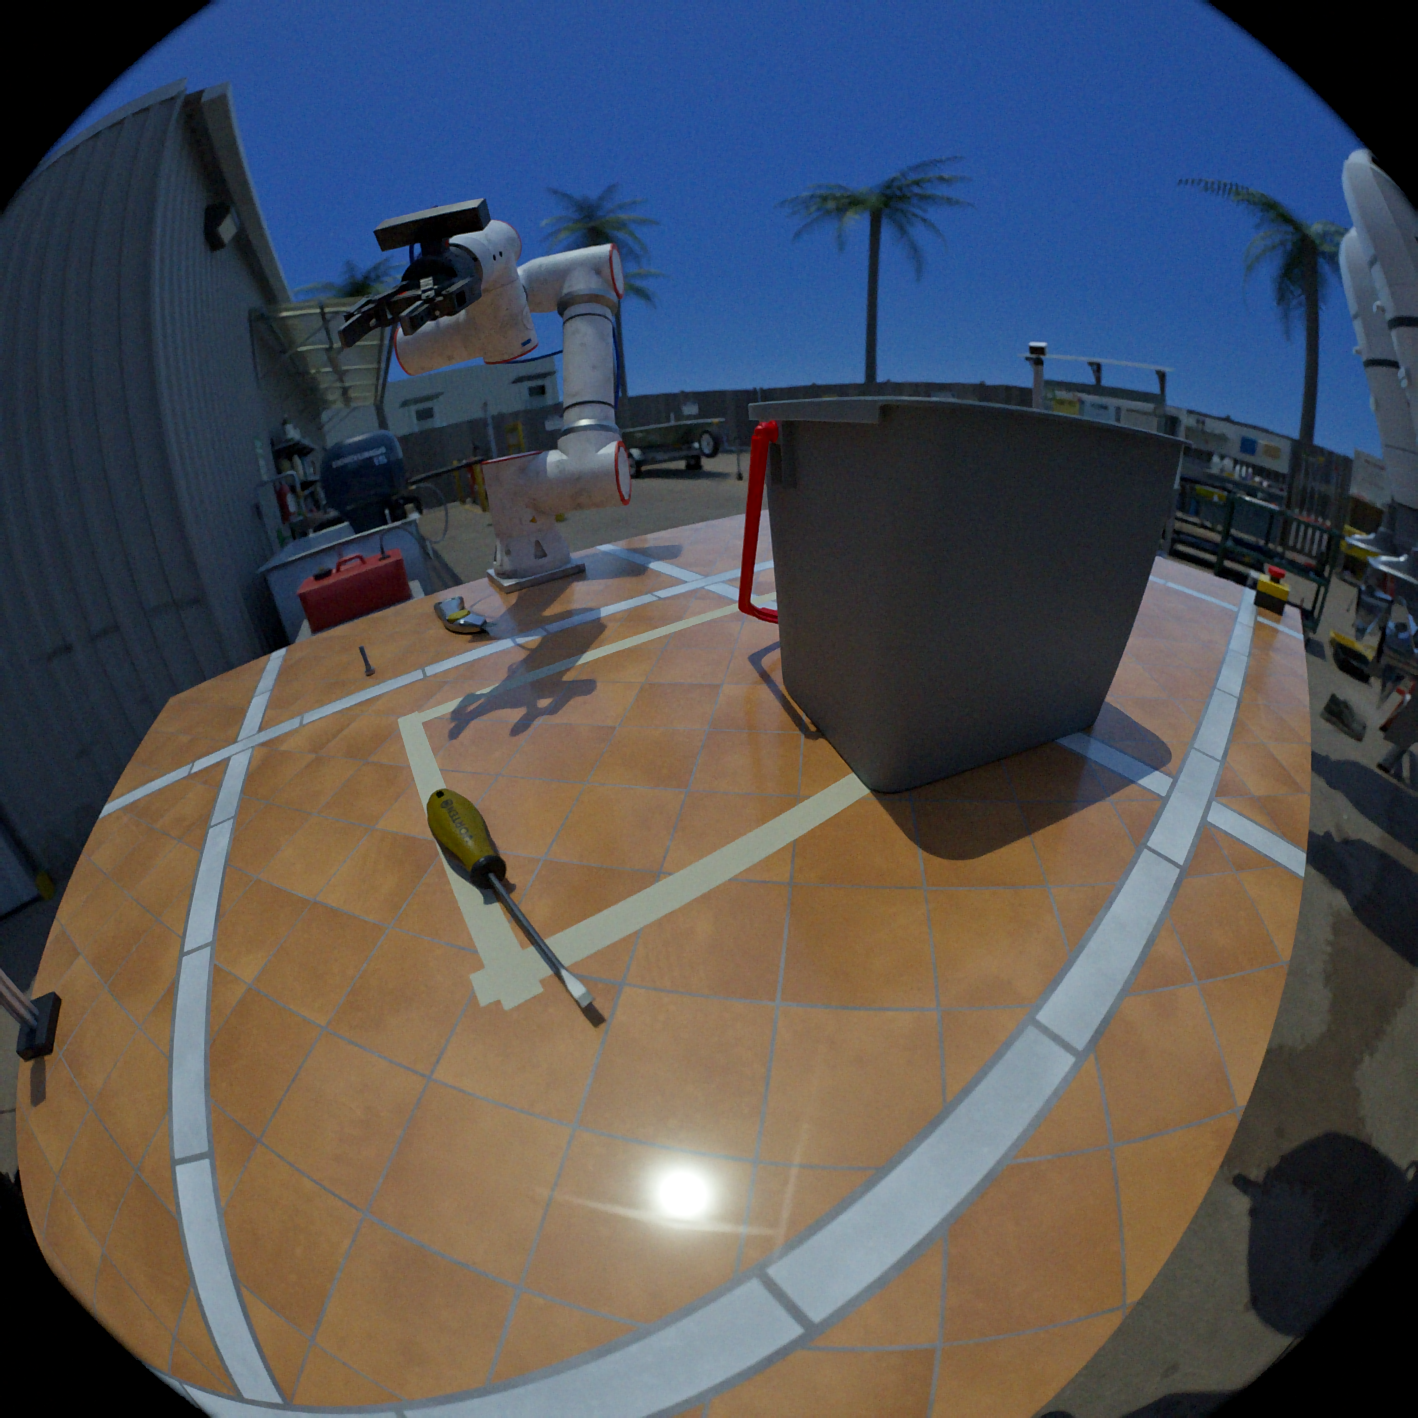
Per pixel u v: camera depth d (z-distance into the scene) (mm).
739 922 292
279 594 2067
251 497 2403
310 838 367
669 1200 162
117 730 1388
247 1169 139
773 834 351
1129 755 375
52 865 1207
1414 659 580
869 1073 206
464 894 318
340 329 328
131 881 304
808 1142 181
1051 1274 103
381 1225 136
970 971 244
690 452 8802
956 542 263
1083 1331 73
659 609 736
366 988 252
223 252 1614
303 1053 208
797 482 363
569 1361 96
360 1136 174
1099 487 267
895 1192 155
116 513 1127
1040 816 334
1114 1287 86
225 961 252
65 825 1254
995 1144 163
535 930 271
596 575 917
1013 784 367
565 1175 171
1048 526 274
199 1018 209
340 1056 211
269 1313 73
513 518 860
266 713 578
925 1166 163
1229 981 189
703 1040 231
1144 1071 168
